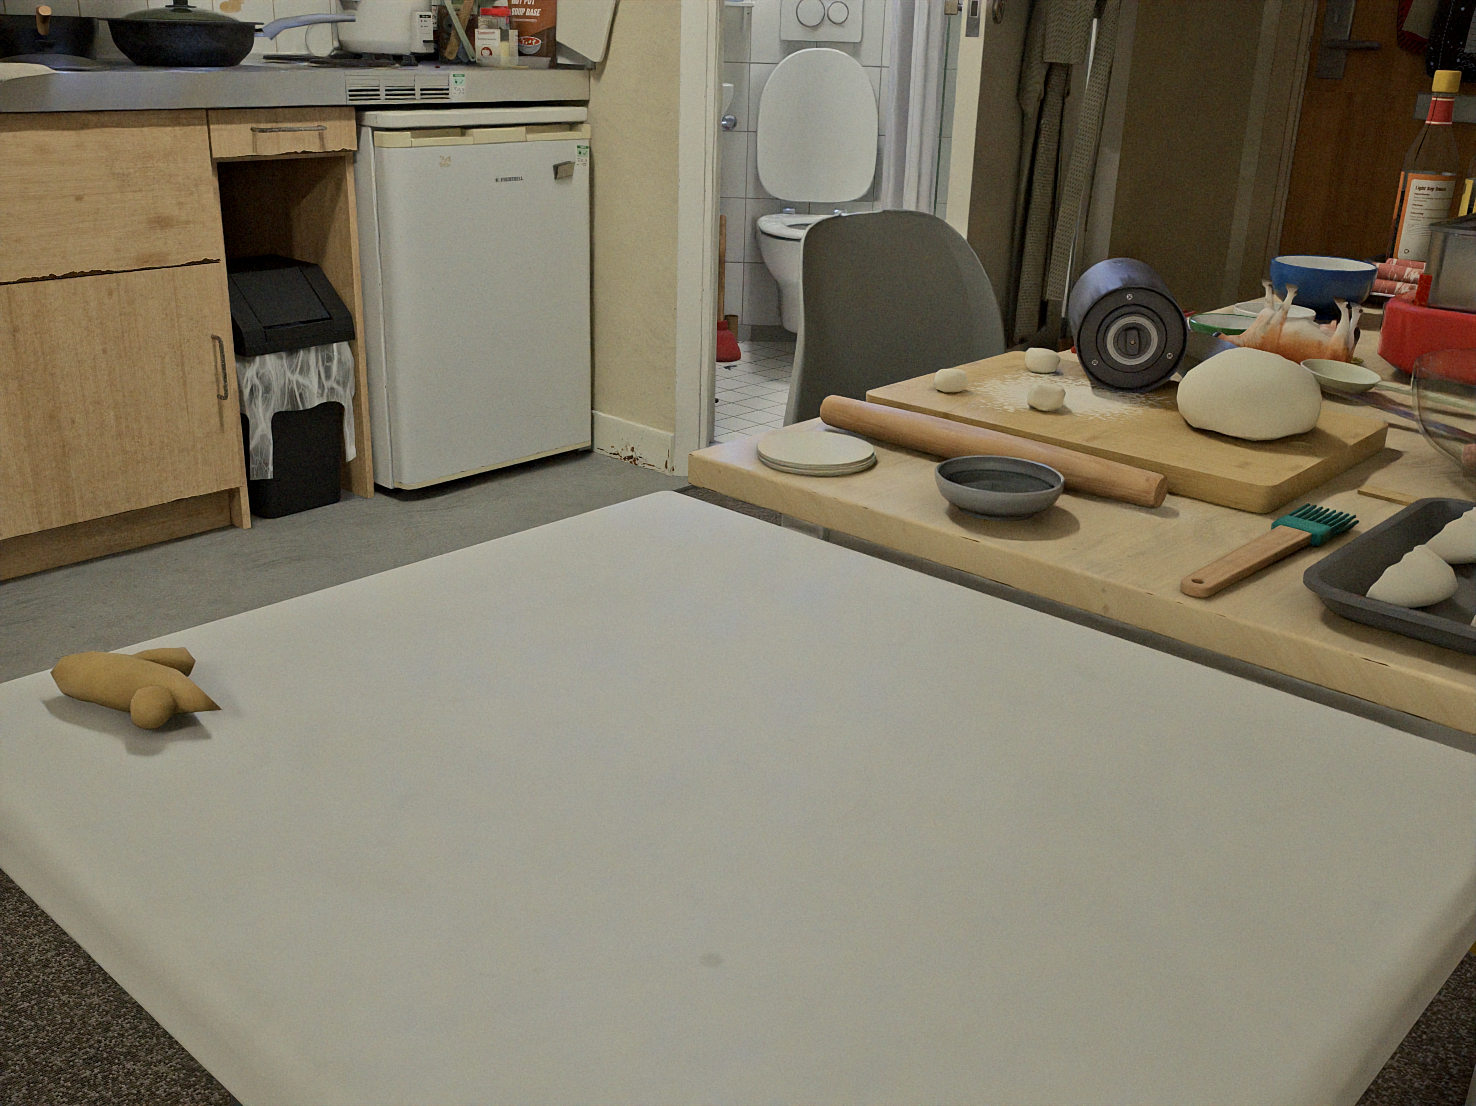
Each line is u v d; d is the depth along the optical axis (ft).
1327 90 11.617
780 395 12.884
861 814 2.003
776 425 11.921
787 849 1.912
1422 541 2.942
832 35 13.829
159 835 1.898
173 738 2.149
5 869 1.989
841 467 3.283
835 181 14.134
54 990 5.198
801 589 2.792
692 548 2.989
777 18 13.794
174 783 2.025
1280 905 1.824
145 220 8.704
